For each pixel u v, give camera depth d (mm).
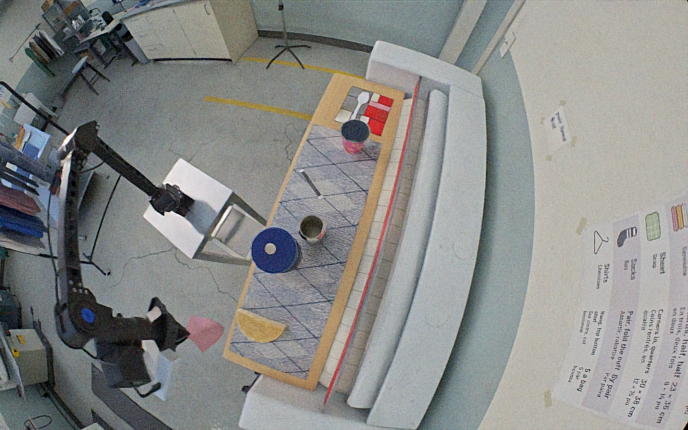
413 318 480
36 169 598
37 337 1014
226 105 1885
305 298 599
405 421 406
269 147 1765
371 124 741
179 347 1341
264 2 1695
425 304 489
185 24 1491
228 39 1745
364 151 714
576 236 266
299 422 406
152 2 1264
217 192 843
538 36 388
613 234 180
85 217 1577
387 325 496
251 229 1595
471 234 533
